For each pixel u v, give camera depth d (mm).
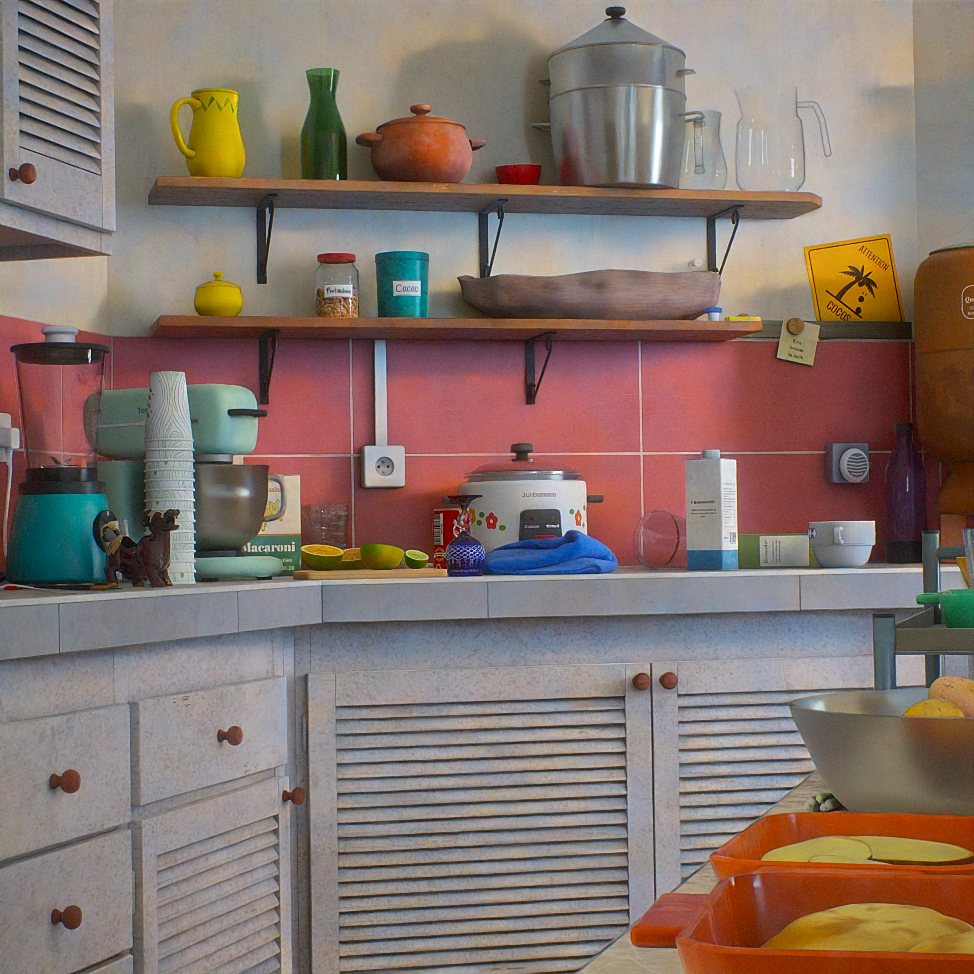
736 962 842
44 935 2660
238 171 3999
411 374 4197
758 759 3702
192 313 4105
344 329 3989
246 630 3152
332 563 3593
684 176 4357
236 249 4130
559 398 4269
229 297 3960
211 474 3502
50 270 3847
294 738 3525
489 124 4260
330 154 4180
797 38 4426
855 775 1423
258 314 4137
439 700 3565
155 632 2849
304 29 4174
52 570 3147
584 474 4278
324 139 4178
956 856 1249
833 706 1577
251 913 3308
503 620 3618
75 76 3260
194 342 4095
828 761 1447
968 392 4118
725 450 4352
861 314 4441
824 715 1426
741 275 4382
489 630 3612
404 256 4049
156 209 4094
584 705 3630
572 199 4107
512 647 3621
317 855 3508
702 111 4371
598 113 4049
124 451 3622
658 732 3656
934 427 4178
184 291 4103
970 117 4453
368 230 4194
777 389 4383
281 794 3431
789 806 1712
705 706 3693
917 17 4488
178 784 3055
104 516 3200
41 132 3137
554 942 3616
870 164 4458
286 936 3438
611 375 4297
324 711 3517
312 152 4171
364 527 4166
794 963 836
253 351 4122
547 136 4288
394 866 3550
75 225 3273
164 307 4093
